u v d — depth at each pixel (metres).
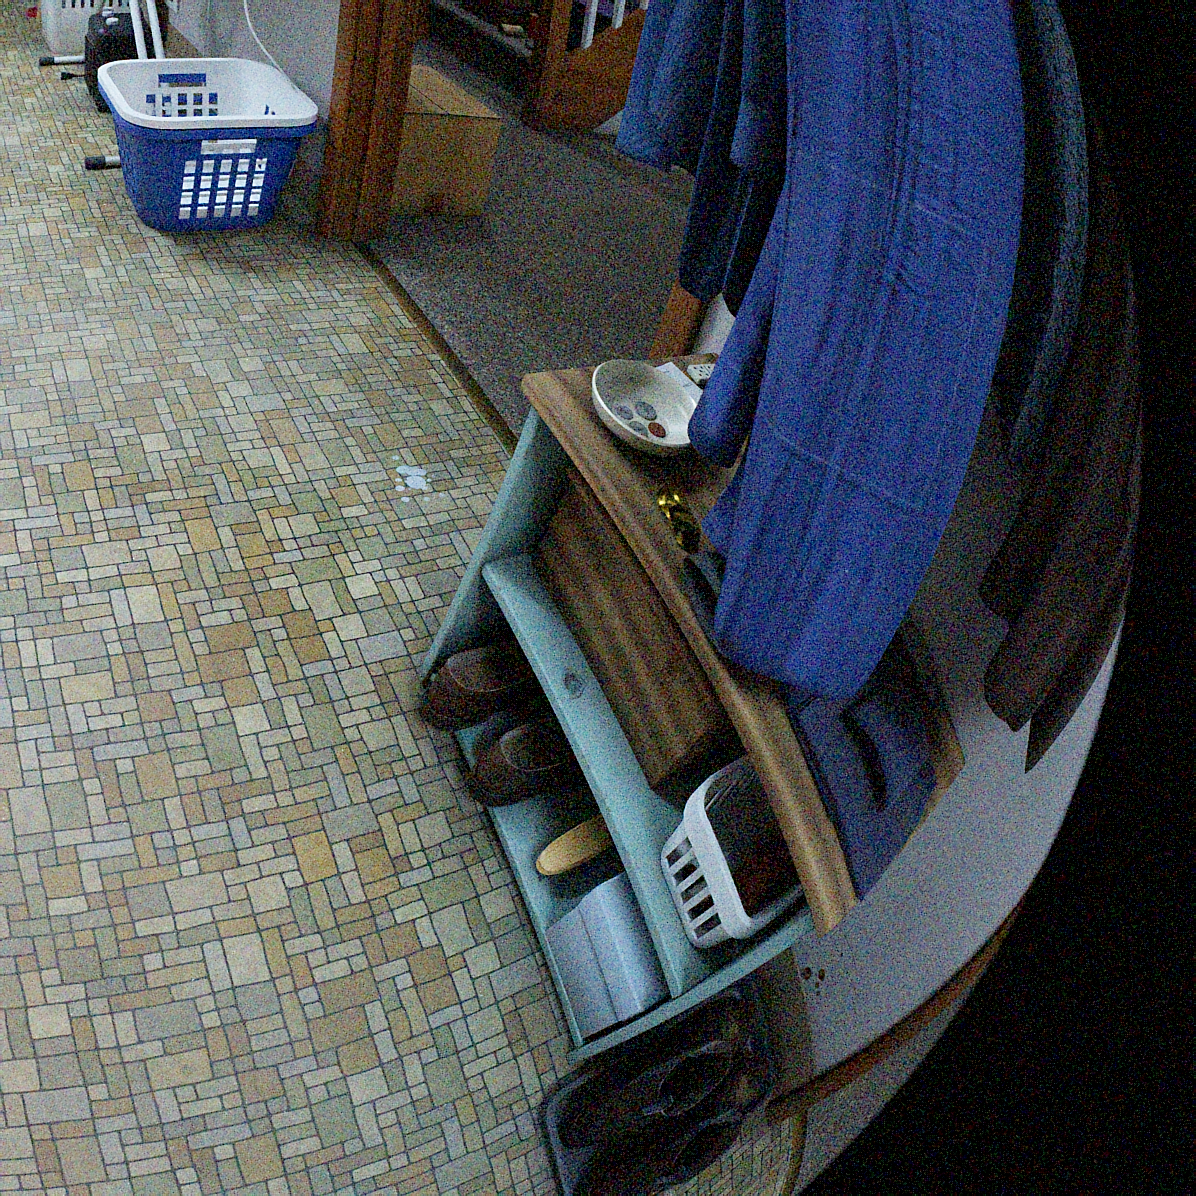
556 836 0.798
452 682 0.885
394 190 1.887
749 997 0.559
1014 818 0.199
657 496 0.620
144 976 0.747
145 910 0.806
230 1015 0.708
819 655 0.361
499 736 0.910
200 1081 0.650
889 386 0.302
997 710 0.220
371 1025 0.683
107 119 2.316
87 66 2.369
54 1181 0.557
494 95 2.708
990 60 0.163
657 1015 0.478
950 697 0.394
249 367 1.490
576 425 0.687
